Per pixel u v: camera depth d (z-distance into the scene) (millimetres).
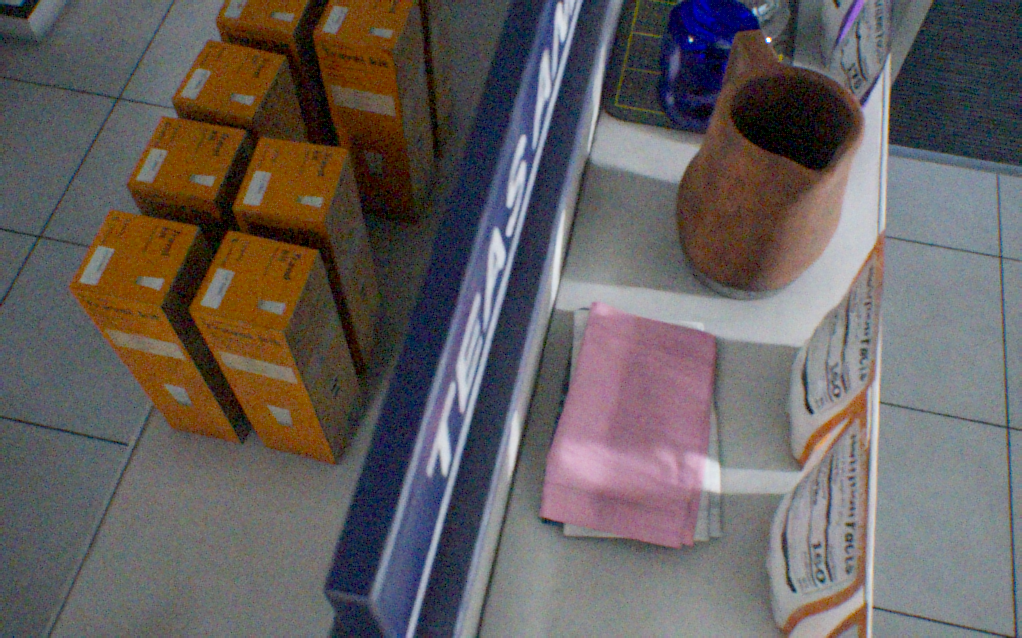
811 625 690
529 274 500
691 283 834
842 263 846
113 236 599
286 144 638
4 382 1920
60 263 2062
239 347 601
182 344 614
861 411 603
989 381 1942
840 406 663
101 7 2453
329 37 688
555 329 810
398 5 704
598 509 712
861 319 666
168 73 2341
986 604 1718
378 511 322
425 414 340
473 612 634
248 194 617
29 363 1941
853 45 826
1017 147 2246
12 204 2139
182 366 645
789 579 636
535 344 717
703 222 758
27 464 1833
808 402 700
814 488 635
